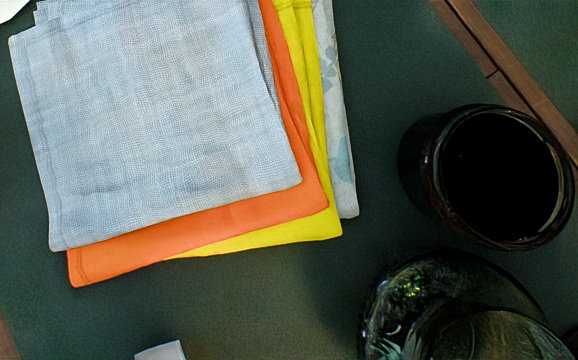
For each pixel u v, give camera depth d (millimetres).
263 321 253
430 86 283
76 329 254
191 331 253
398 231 263
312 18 286
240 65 269
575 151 271
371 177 271
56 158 271
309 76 278
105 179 260
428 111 279
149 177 257
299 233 251
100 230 249
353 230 263
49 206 269
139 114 267
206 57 274
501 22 292
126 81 272
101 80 274
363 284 256
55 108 278
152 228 252
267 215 251
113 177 259
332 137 270
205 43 277
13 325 256
